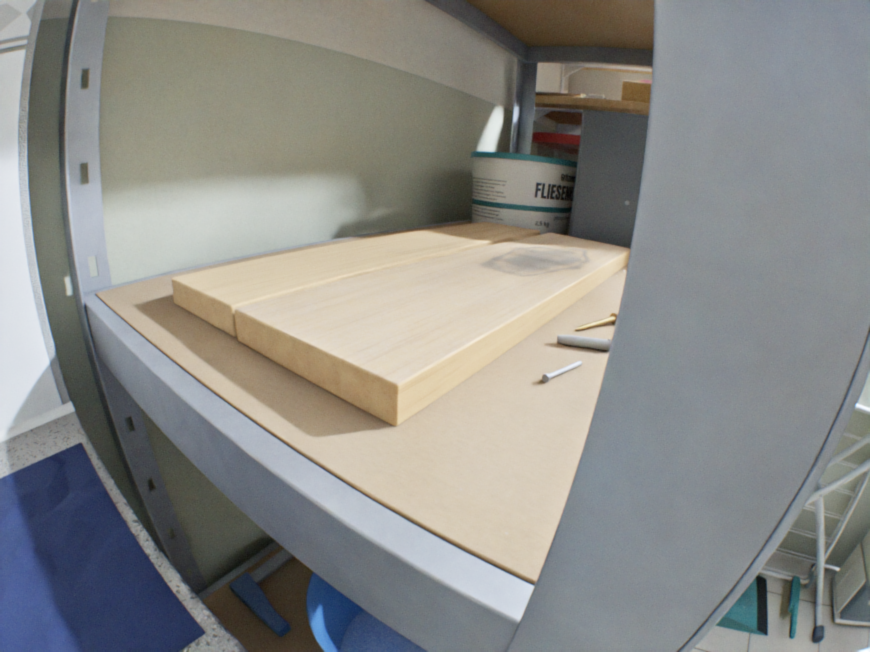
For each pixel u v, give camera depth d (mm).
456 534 103
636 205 467
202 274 255
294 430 141
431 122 616
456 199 738
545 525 107
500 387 179
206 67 312
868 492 796
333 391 164
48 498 159
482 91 712
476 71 677
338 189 502
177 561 393
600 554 59
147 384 183
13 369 194
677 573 52
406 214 630
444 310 214
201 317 229
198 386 162
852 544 836
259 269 271
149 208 315
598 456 55
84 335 269
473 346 180
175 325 219
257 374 175
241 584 437
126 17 229
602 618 62
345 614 412
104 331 221
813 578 832
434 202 683
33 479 167
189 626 121
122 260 307
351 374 154
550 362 205
